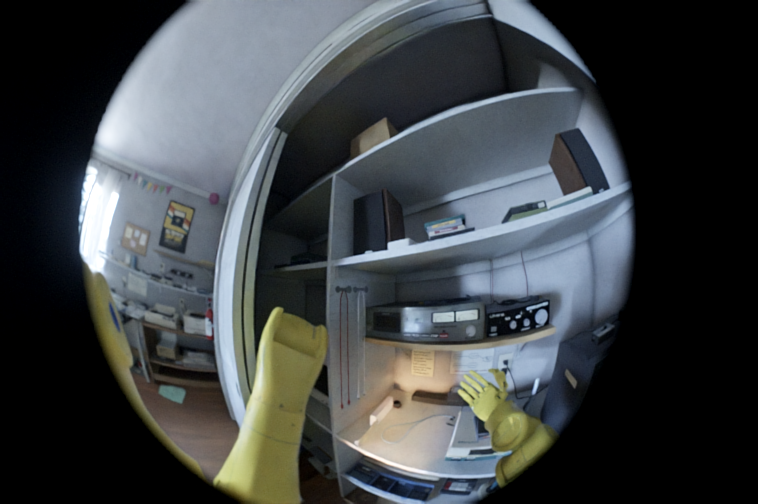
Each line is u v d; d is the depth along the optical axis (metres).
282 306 1.149
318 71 0.361
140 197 0.666
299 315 1.247
